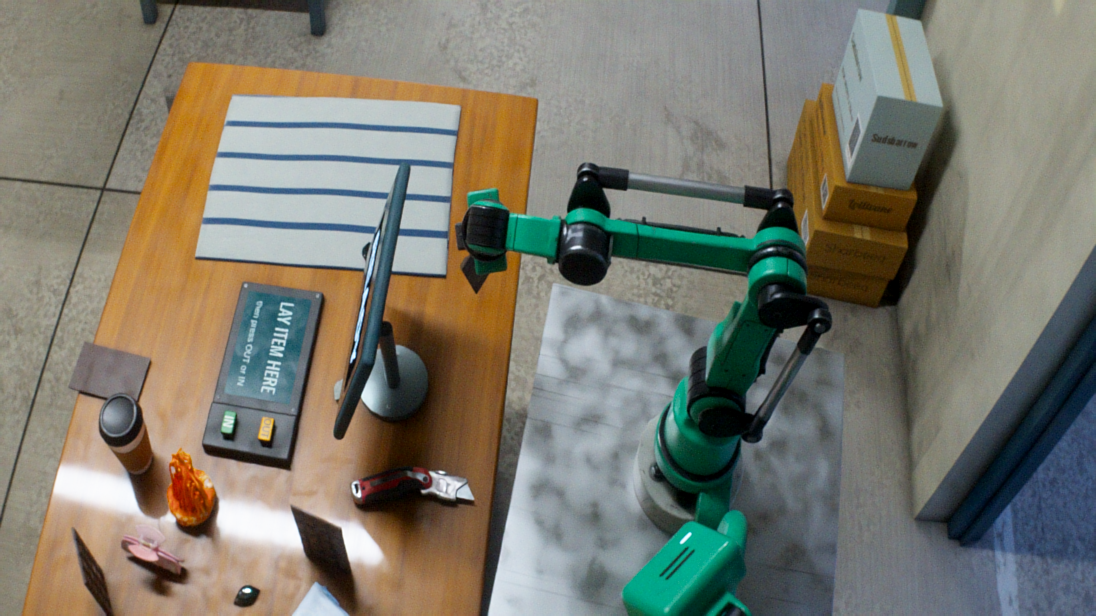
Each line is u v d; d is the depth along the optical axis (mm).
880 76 2253
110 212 2739
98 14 3136
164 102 2948
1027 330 1877
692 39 3187
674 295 2705
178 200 1569
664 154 2941
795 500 1339
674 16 3234
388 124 1659
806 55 3194
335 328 1472
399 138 1646
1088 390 1862
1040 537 2400
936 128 2498
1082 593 2321
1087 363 1796
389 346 1346
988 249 2113
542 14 3198
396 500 1349
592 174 1022
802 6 3313
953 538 2390
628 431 1378
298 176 1600
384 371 1396
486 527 1338
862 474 2475
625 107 3021
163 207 1561
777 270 977
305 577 1288
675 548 842
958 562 2363
